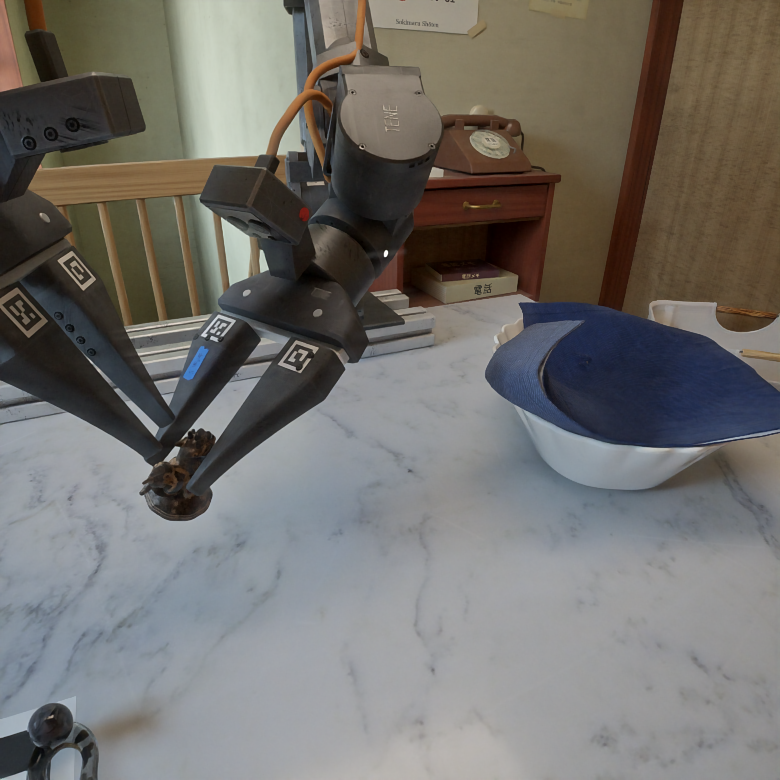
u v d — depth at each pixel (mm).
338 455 461
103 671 279
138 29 3530
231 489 418
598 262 1613
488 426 504
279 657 291
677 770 236
